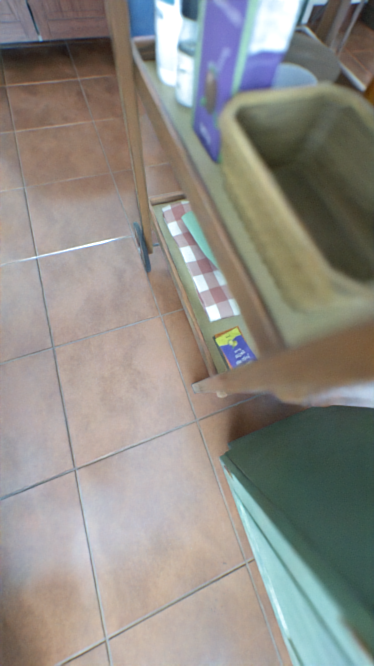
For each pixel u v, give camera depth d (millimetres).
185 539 542
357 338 82
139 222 849
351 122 228
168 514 556
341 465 317
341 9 334
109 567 514
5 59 1126
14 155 915
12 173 883
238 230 247
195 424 629
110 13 267
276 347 184
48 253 775
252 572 531
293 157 273
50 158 925
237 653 484
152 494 567
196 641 485
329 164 254
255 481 358
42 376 641
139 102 1092
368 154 221
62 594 494
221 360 477
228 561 534
